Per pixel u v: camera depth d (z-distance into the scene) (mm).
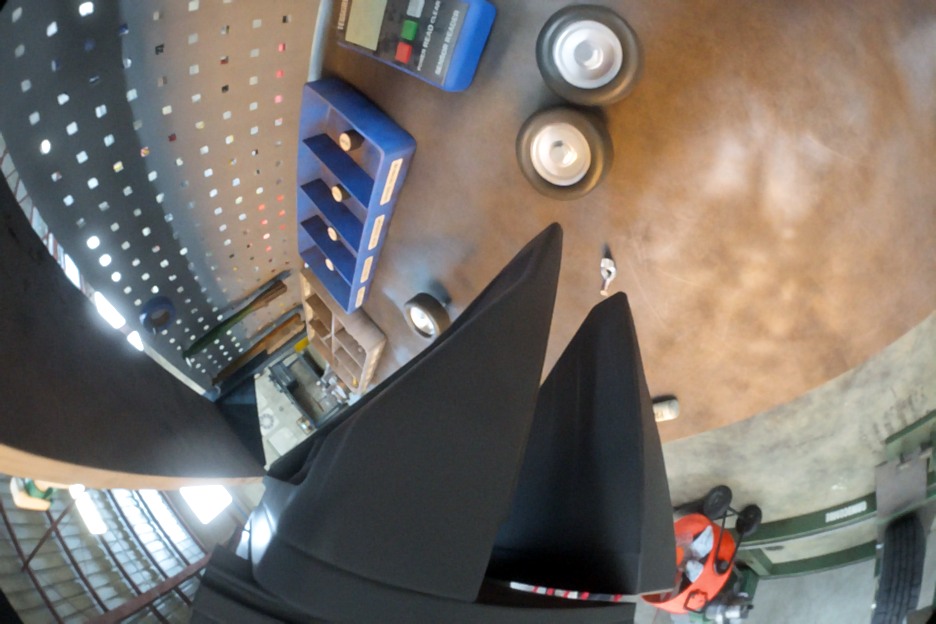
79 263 176
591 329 89
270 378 5168
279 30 232
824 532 696
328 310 672
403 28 182
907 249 64
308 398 5877
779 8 64
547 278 60
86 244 178
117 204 199
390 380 76
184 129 229
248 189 389
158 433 229
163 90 171
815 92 79
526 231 271
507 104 214
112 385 176
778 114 105
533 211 256
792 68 82
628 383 67
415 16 175
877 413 513
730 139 135
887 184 65
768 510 1122
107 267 225
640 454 54
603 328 84
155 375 330
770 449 997
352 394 1240
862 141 69
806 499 898
